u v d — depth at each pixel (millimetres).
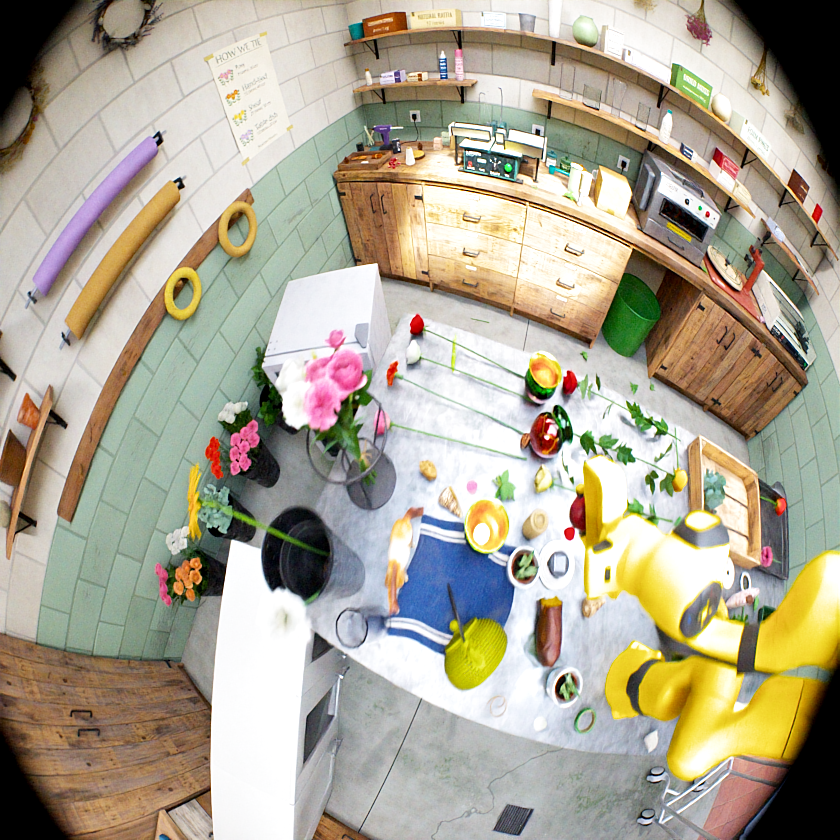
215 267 1224
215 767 542
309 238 1831
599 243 1316
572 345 1968
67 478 619
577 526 461
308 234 1808
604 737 426
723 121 451
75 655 546
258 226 1397
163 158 713
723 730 116
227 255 1271
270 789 545
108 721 473
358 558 678
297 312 1209
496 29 887
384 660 618
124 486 956
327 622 670
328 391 438
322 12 971
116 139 462
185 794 511
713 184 823
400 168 1624
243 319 1523
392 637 640
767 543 431
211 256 1177
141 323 893
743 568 454
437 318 2219
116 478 906
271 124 1155
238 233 1286
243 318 1521
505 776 975
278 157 1316
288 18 829
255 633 774
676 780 571
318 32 1050
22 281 284
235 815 465
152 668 1043
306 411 434
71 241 419
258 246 1450
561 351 1958
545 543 675
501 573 665
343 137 1729
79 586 667
